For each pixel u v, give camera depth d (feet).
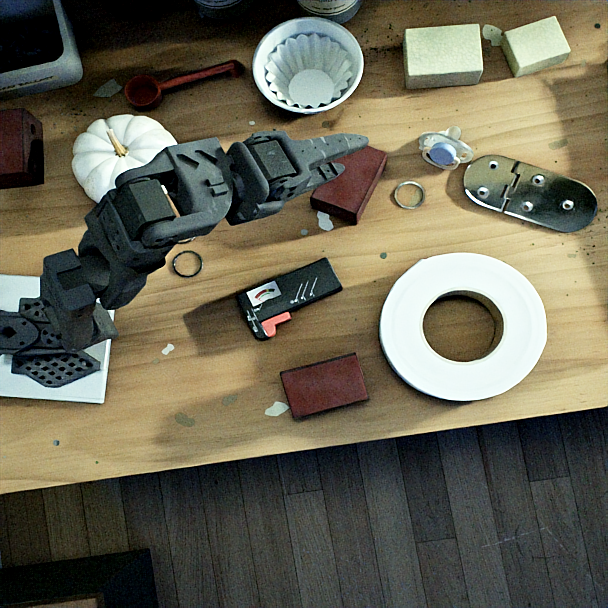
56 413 2.790
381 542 5.539
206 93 2.892
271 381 2.759
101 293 2.059
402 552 5.524
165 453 2.752
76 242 2.857
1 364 2.789
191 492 5.655
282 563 5.562
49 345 2.538
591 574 5.439
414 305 2.584
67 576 4.990
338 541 5.557
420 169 2.814
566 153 2.790
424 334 2.747
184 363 2.784
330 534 5.567
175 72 2.908
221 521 5.620
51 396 2.766
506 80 2.833
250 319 2.708
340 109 2.856
